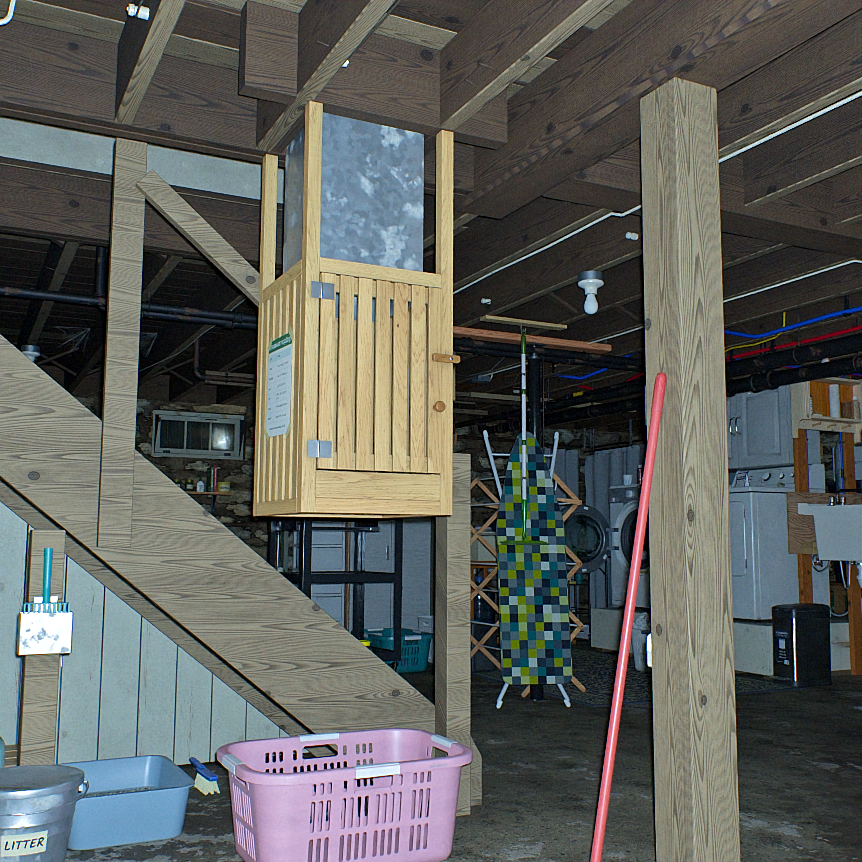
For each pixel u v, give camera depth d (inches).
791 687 229.12
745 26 85.33
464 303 206.51
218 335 262.50
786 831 114.49
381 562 321.21
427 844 101.36
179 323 233.53
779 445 270.97
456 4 100.85
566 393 316.83
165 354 247.29
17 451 104.84
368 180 107.61
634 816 120.49
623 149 124.71
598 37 104.29
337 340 119.00
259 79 99.67
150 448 316.02
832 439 364.90
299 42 101.57
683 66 92.52
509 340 214.62
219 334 261.23
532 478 208.62
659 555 92.31
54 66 105.46
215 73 113.70
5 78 103.04
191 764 147.50
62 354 274.17
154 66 95.16
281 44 101.19
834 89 99.86
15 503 137.07
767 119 108.07
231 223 159.03
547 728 177.77
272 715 150.49
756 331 220.22
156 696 144.53
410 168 110.19
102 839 106.80
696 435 90.85
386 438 101.68
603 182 122.94
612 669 260.50
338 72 103.86
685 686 88.06
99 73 107.58
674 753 88.86
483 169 126.07
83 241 150.63
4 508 137.83
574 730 175.98
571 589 379.41
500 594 200.63
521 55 93.31
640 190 125.60
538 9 90.94
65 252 156.60
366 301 102.28
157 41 90.41
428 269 185.17
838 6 82.10
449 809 102.61
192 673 147.24
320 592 311.54
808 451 271.19
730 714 89.23
